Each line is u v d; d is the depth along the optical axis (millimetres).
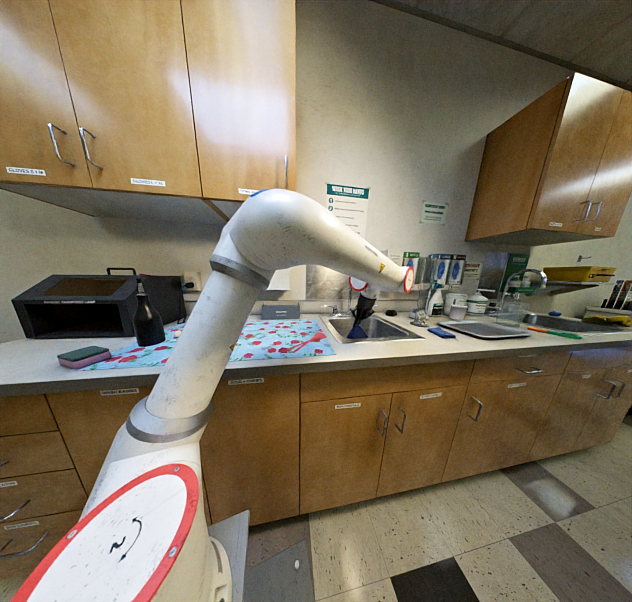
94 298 572
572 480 842
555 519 702
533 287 1232
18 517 456
